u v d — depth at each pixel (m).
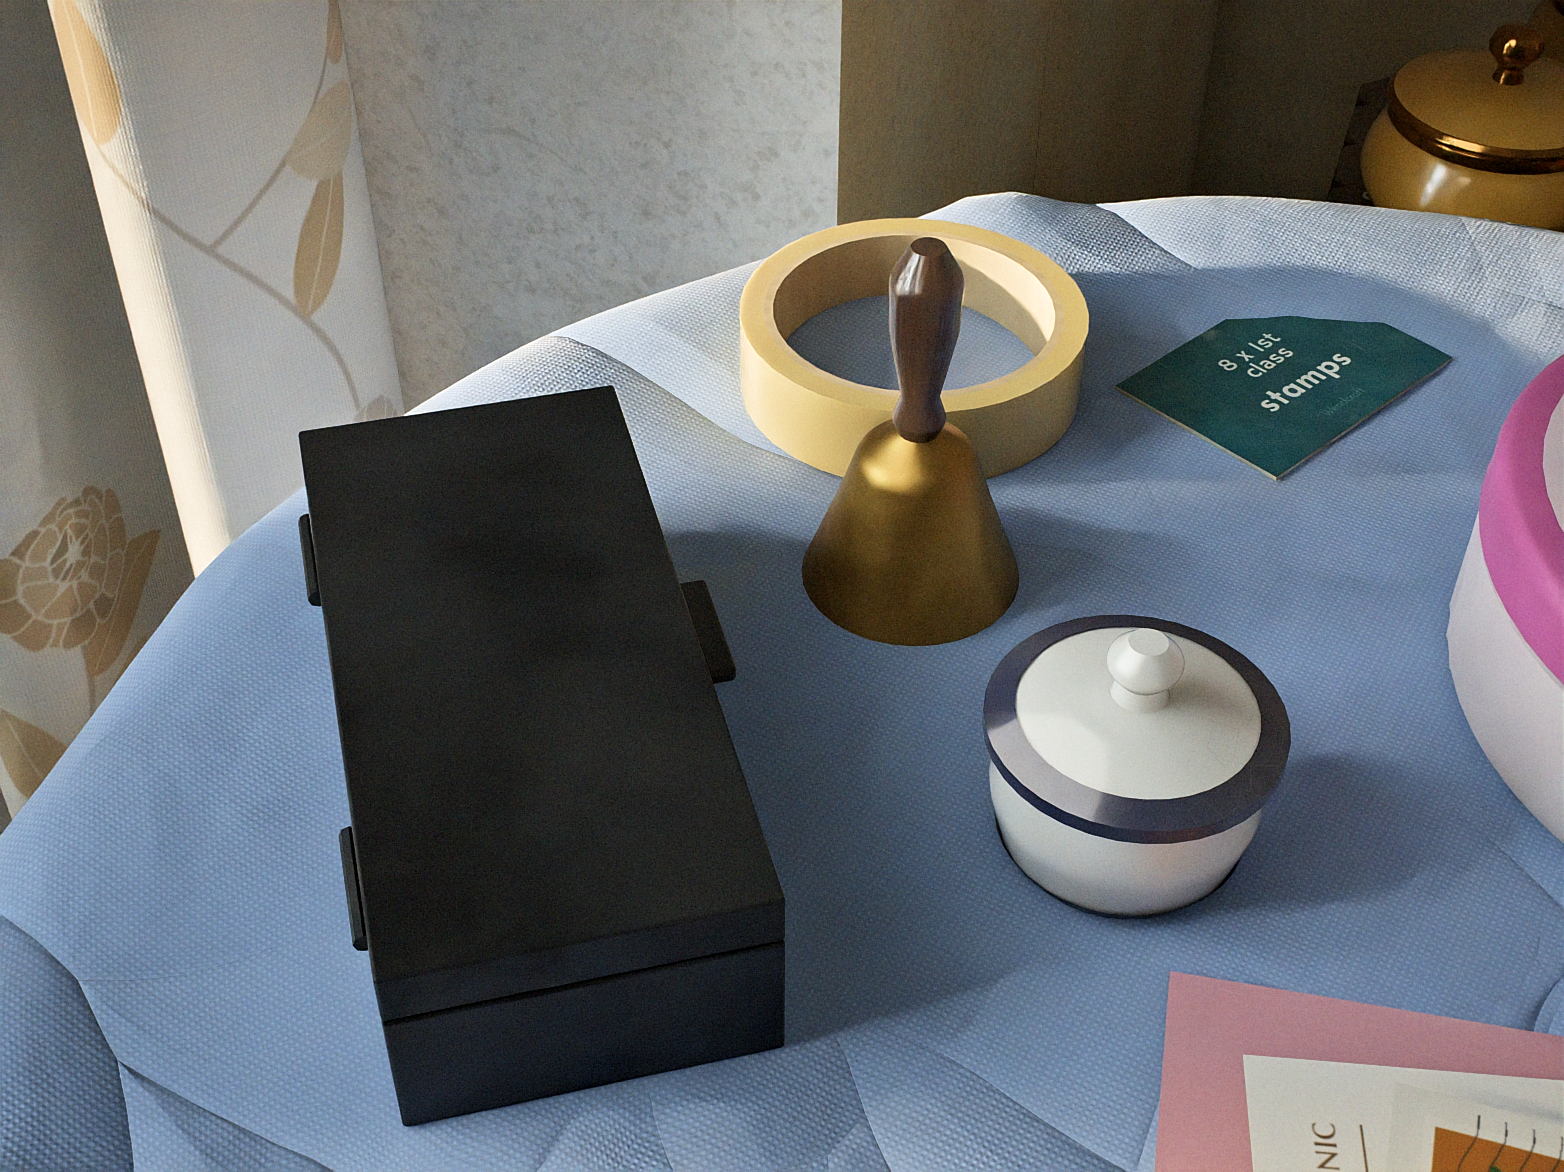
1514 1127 0.387
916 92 0.770
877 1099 0.398
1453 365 0.578
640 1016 0.388
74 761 0.462
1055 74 0.958
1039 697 0.424
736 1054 0.403
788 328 0.582
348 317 0.720
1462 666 0.471
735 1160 0.387
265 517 0.529
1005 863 0.442
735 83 0.707
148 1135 0.388
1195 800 0.405
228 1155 0.387
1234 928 0.429
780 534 0.524
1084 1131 0.392
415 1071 0.382
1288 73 1.307
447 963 0.366
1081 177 1.067
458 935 0.370
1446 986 0.418
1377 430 0.557
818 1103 0.397
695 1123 0.394
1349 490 0.537
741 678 0.485
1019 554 0.518
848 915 0.432
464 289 0.819
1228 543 0.522
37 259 0.747
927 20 0.759
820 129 0.704
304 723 0.472
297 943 0.426
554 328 0.812
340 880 0.438
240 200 0.656
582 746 0.405
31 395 0.756
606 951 0.373
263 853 0.443
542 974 0.373
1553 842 0.446
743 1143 0.390
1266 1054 0.403
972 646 0.493
